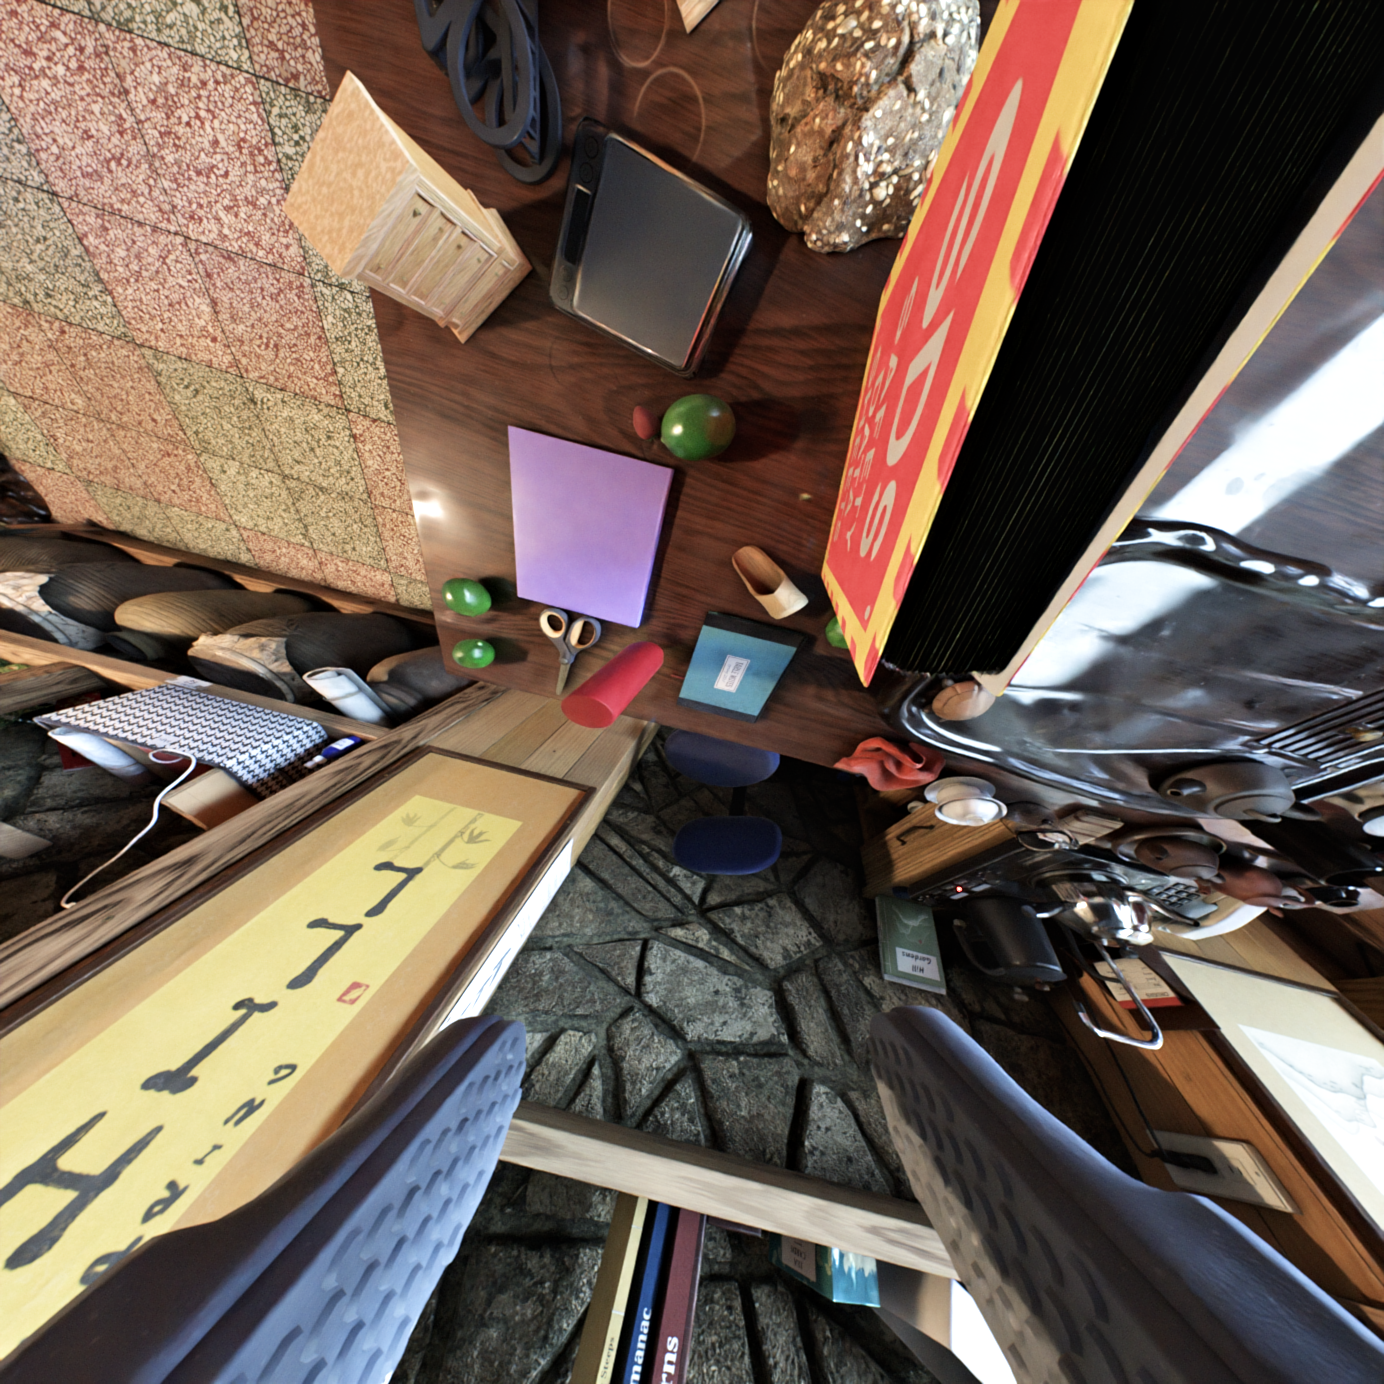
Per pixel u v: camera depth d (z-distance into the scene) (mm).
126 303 933
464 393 348
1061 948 858
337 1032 448
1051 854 673
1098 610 342
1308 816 406
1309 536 310
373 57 233
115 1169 345
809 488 351
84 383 1090
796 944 897
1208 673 364
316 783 729
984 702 403
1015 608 130
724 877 1018
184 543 1450
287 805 679
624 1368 346
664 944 857
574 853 900
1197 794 431
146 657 1087
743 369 302
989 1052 787
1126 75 64
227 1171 356
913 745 552
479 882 632
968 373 93
